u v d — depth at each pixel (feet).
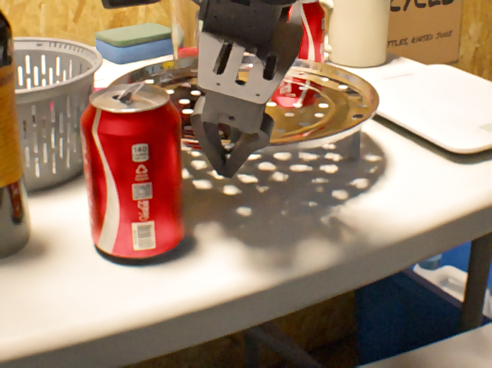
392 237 1.706
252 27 1.570
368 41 2.985
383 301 3.950
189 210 1.801
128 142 1.455
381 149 2.194
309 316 4.605
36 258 1.536
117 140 1.454
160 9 3.579
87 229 1.683
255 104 1.421
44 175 1.863
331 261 1.610
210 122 1.463
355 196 1.887
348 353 4.704
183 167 2.054
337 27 3.014
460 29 4.764
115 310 1.366
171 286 1.461
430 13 4.568
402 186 1.941
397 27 4.438
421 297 3.582
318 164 2.088
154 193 1.500
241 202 1.851
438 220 1.786
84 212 1.766
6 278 1.445
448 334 3.484
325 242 1.653
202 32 1.577
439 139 2.116
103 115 1.473
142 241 1.514
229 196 1.883
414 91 2.548
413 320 3.747
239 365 4.377
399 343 3.880
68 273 1.487
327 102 2.113
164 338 1.402
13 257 1.531
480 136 2.130
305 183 1.965
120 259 1.558
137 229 1.505
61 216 1.738
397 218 1.763
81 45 2.168
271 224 1.738
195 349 4.155
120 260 1.554
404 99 2.465
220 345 4.252
